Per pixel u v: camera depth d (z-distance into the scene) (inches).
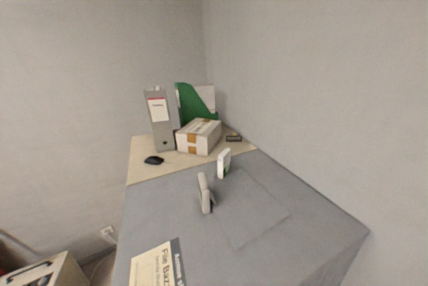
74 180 49.31
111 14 38.70
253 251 15.29
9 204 45.32
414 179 14.33
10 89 37.06
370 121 16.00
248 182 23.48
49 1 34.57
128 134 50.32
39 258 54.45
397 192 15.45
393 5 13.57
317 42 19.00
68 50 38.11
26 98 38.51
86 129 45.33
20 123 39.76
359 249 18.83
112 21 39.19
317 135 21.03
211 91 38.68
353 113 17.07
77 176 49.20
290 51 22.36
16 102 38.16
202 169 26.33
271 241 16.09
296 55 21.64
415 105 13.42
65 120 42.75
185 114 37.27
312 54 19.73
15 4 33.16
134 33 41.59
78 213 53.80
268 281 13.42
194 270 14.05
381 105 15.11
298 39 21.03
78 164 48.01
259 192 21.73
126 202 20.60
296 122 23.56
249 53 30.46
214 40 42.85
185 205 19.90
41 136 42.18
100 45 39.88
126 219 18.48
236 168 26.52
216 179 24.09
